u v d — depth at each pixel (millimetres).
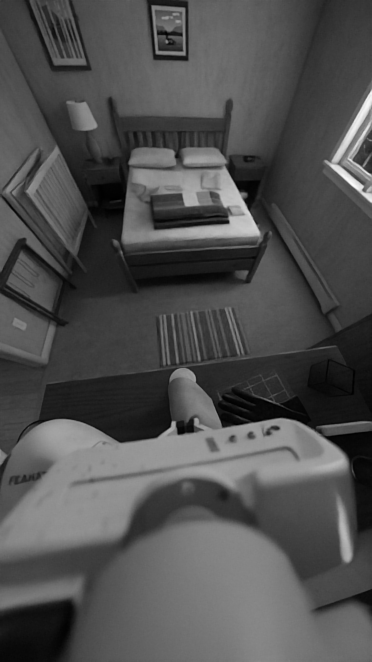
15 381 1448
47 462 138
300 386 491
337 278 1708
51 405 442
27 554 60
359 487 388
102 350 1607
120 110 1816
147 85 1688
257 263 1763
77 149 2045
